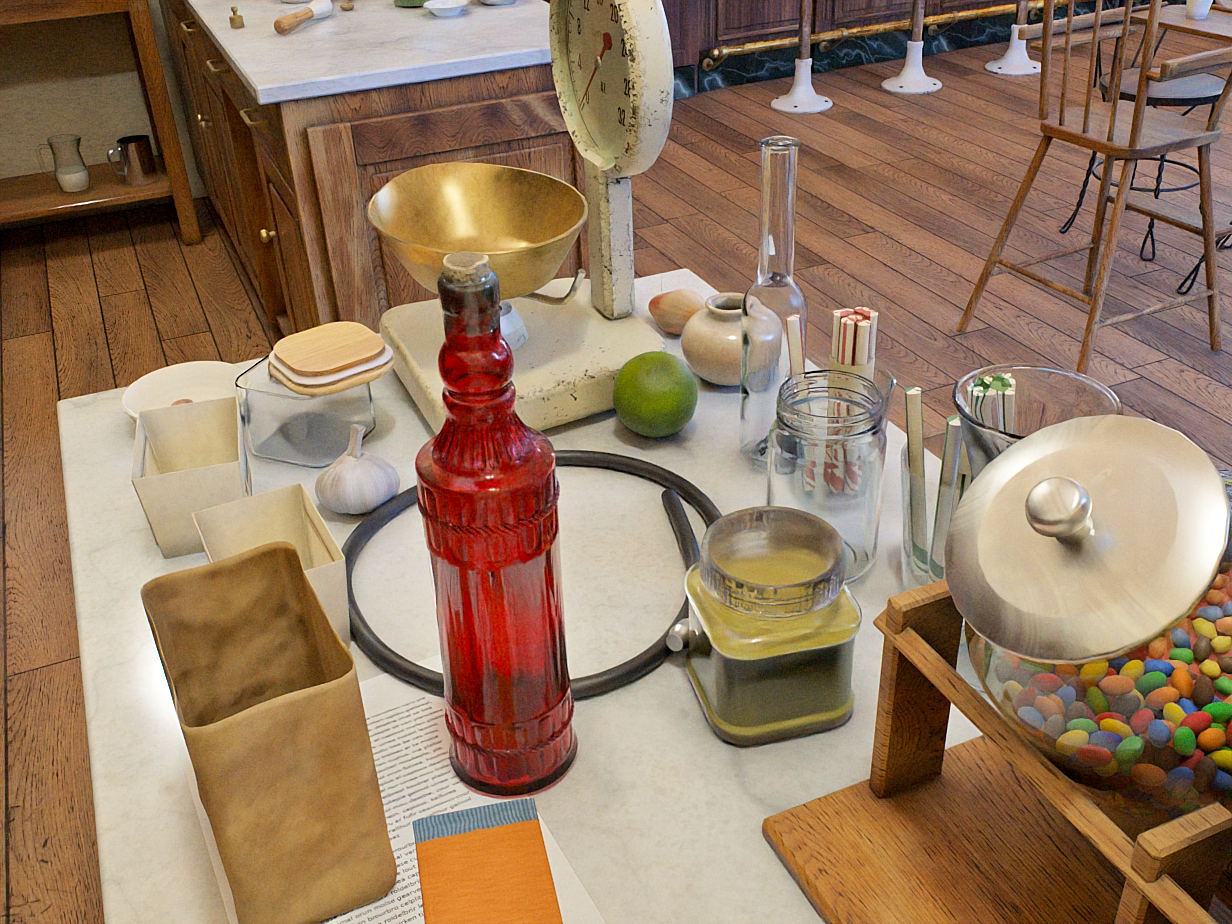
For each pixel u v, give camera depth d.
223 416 0.956
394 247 0.973
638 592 0.840
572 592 0.843
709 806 0.674
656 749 0.712
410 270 0.996
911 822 0.643
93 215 4.242
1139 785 0.521
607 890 0.628
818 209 4.013
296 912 0.604
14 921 1.716
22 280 3.755
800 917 0.610
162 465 0.960
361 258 2.202
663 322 1.169
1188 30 2.790
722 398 1.073
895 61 5.622
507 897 0.624
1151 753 0.522
